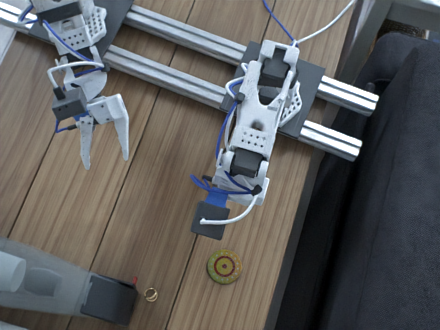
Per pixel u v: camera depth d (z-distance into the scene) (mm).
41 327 909
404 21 1457
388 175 947
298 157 1008
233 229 965
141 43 1076
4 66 1056
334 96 1018
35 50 1068
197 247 954
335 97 1019
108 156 1003
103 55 1027
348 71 1726
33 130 1016
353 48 1608
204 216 730
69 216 967
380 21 1462
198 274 939
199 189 986
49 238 955
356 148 988
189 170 997
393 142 968
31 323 910
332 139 993
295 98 987
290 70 764
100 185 986
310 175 1800
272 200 982
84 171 993
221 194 756
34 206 972
